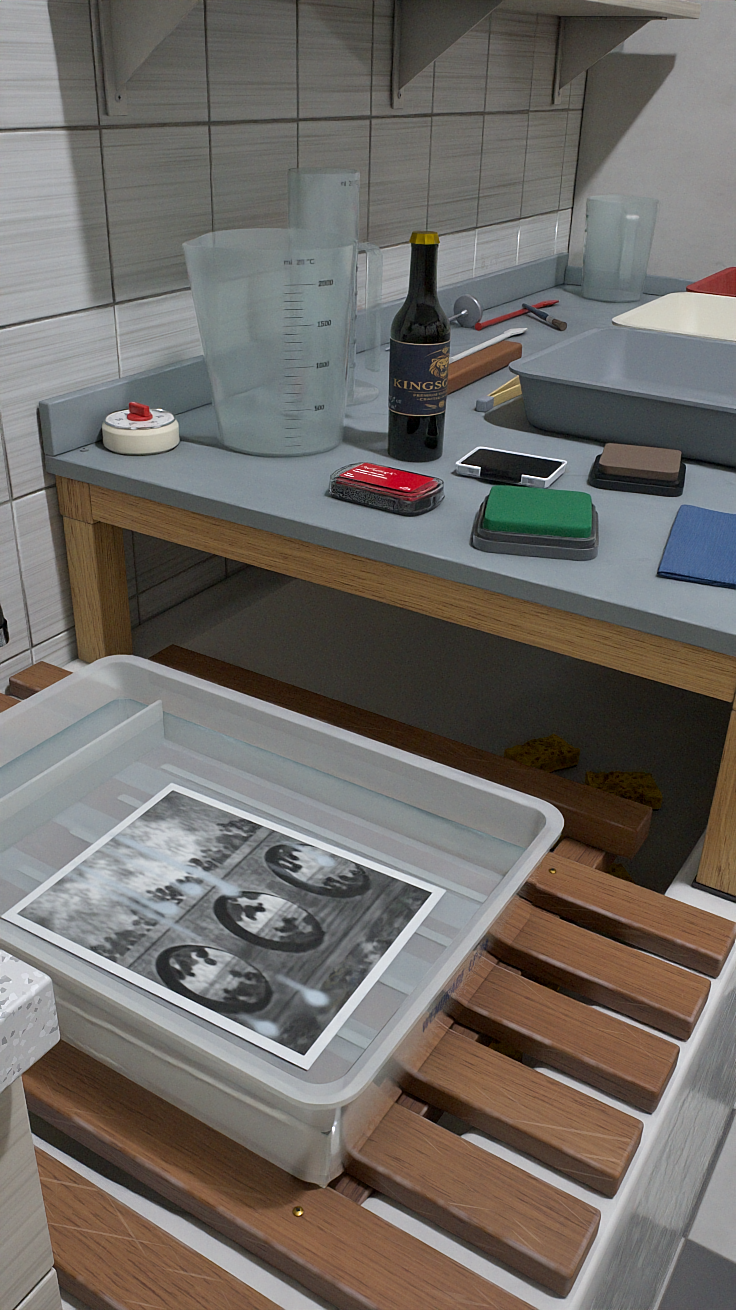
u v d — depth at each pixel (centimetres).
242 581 131.5
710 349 124.6
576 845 88.2
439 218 153.3
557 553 83.3
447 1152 60.7
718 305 150.0
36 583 106.6
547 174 179.0
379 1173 59.7
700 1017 72.5
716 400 124.2
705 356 125.1
